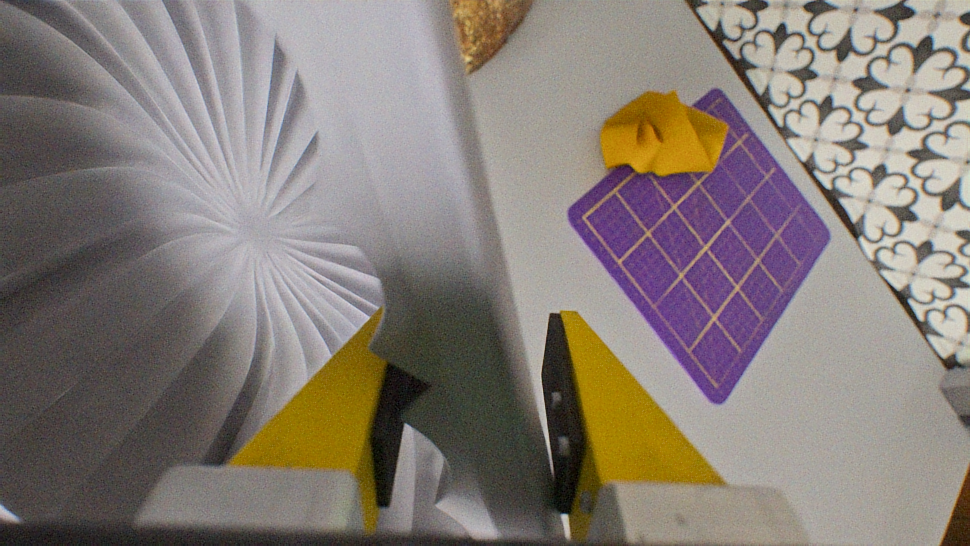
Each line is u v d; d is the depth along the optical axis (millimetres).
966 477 758
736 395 475
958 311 599
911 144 555
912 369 597
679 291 481
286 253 150
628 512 58
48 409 149
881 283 623
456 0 390
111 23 135
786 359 516
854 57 550
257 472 61
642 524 57
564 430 80
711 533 56
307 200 144
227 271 179
